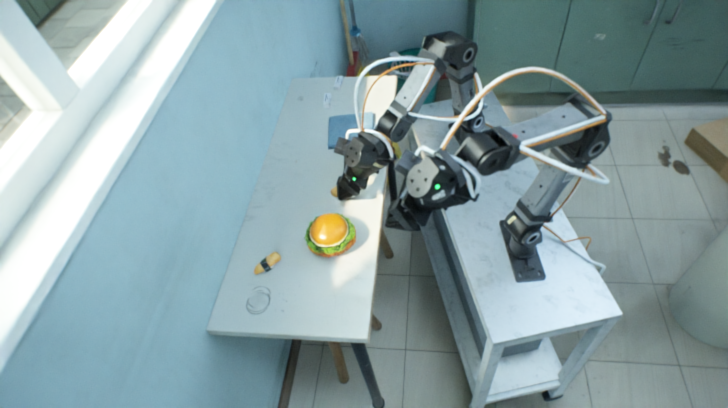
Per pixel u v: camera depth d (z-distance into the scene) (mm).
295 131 1505
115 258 781
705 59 2173
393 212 873
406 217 881
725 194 2070
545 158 758
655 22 2053
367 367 1297
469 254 1176
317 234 1126
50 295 651
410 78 1103
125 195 804
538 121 825
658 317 1746
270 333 1063
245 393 1324
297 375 1745
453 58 1071
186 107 995
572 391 1611
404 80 2418
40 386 636
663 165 2214
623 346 1691
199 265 1058
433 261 1766
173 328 957
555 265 1132
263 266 1145
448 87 2757
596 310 1049
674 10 2003
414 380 1689
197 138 1042
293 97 1622
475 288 1114
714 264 1484
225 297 1135
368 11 2757
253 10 1345
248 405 1346
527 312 1062
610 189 2153
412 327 1820
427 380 1685
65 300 677
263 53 1425
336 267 1158
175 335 964
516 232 1054
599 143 872
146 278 865
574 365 1294
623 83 2320
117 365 790
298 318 1079
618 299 1808
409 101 1096
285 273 1161
